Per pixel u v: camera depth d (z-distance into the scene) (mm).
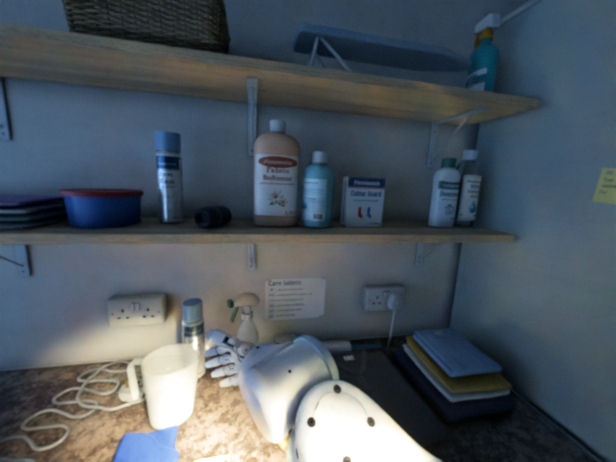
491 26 718
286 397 270
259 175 659
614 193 569
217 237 570
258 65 527
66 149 692
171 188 650
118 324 761
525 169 757
